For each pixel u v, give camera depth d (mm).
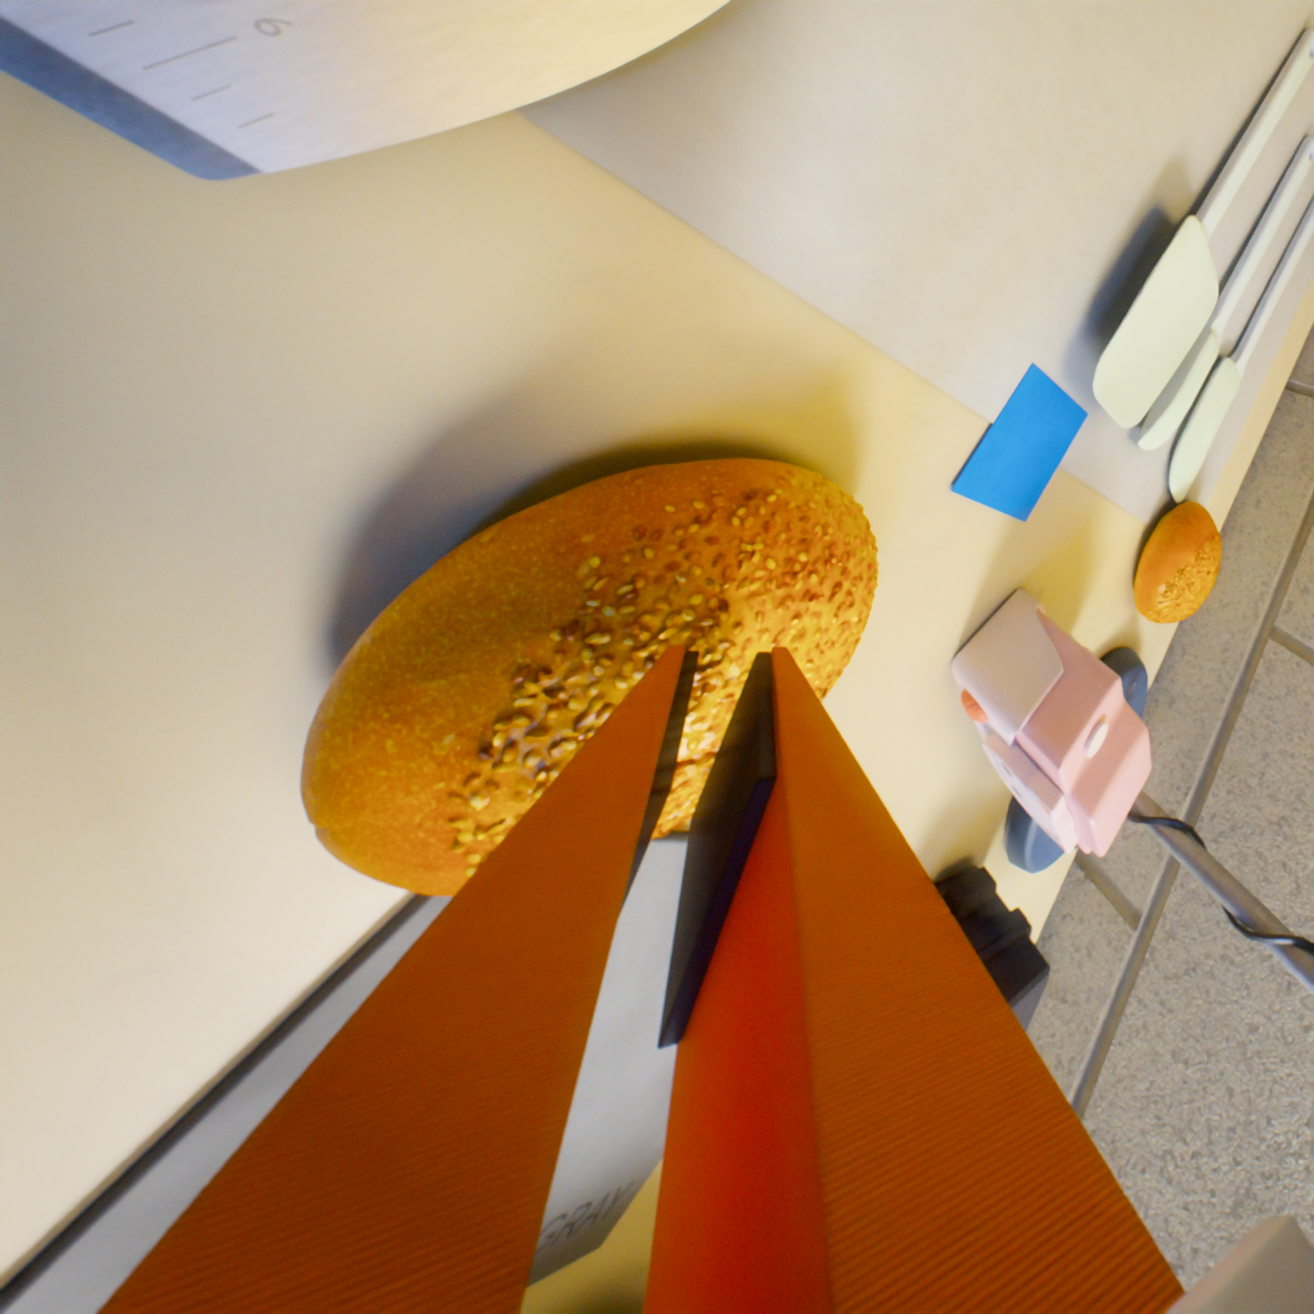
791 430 119
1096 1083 308
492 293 77
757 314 106
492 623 70
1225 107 241
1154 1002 316
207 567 64
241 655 68
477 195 73
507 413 81
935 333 142
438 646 68
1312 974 222
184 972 71
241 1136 77
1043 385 186
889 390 137
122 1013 68
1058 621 246
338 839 66
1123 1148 291
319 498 70
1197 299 236
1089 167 175
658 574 80
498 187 75
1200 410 301
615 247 86
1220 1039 299
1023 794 188
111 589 60
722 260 99
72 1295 69
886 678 164
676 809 85
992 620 198
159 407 59
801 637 95
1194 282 230
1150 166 204
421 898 87
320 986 82
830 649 102
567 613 73
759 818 54
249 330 62
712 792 68
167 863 68
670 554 82
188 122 53
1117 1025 318
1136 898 344
